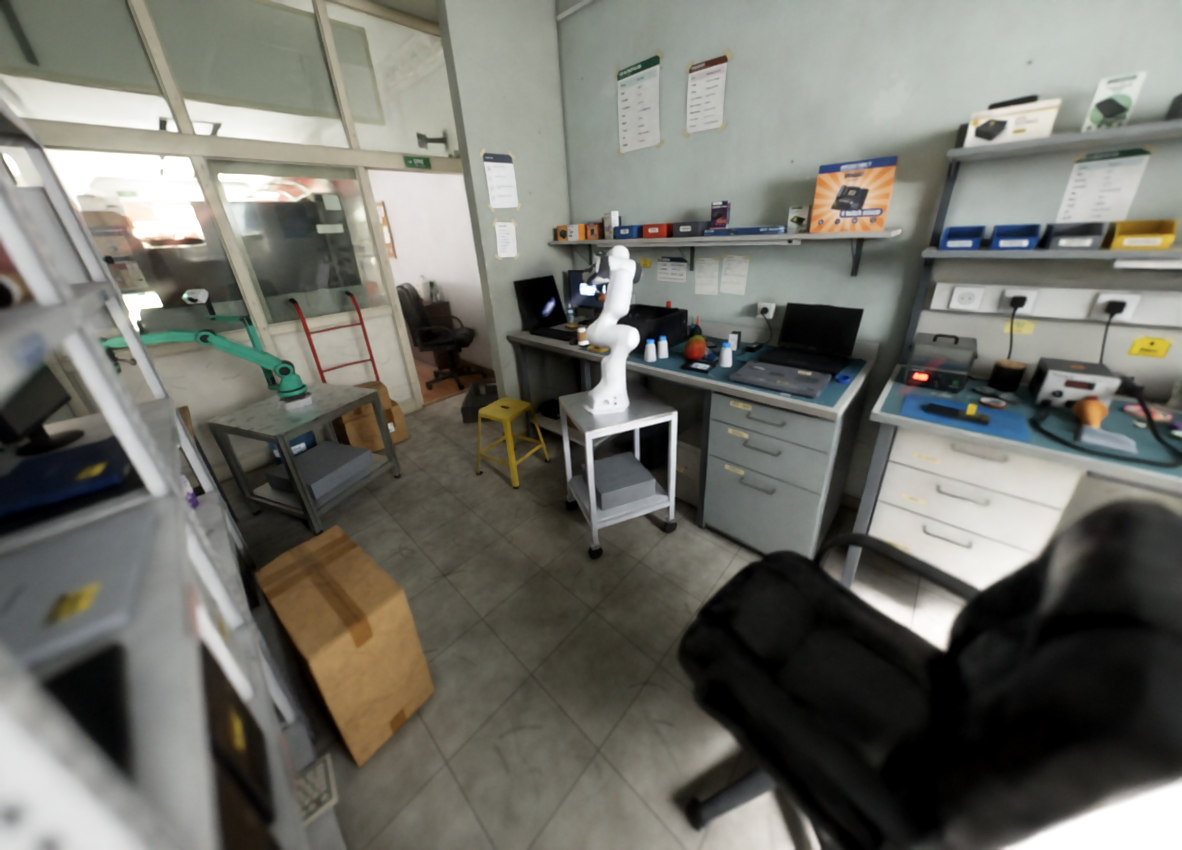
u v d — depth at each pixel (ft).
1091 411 3.776
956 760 1.635
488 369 14.333
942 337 4.811
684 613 5.180
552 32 7.898
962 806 1.614
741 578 3.591
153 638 1.813
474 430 10.359
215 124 16.597
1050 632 1.573
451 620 5.260
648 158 7.488
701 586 5.551
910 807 1.845
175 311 7.893
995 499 3.967
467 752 3.906
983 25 4.295
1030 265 4.519
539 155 8.300
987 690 2.010
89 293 3.014
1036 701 1.398
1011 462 3.796
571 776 3.693
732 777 3.627
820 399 4.744
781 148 5.948
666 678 4.449
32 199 4.102
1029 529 3.858
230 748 2.016
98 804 0.844
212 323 8.329
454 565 6.138
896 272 5.467
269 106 8.159
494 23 7.011
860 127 5.253
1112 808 1.254
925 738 1.843
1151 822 3.230
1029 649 1.681
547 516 7.083
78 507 2.748
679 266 7.742
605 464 6.716
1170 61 3.626
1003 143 3.885
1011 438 3.674
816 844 3.213
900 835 1.754
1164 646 1.281
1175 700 1.175
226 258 8.344
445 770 3.783
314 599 3.783
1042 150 4.078
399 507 7.539
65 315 2.178
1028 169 4.390
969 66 4.451
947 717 1.824
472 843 3.319
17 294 2.266
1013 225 4.385
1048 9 3.984
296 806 2.353
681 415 8.877
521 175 8.086
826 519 5.776
